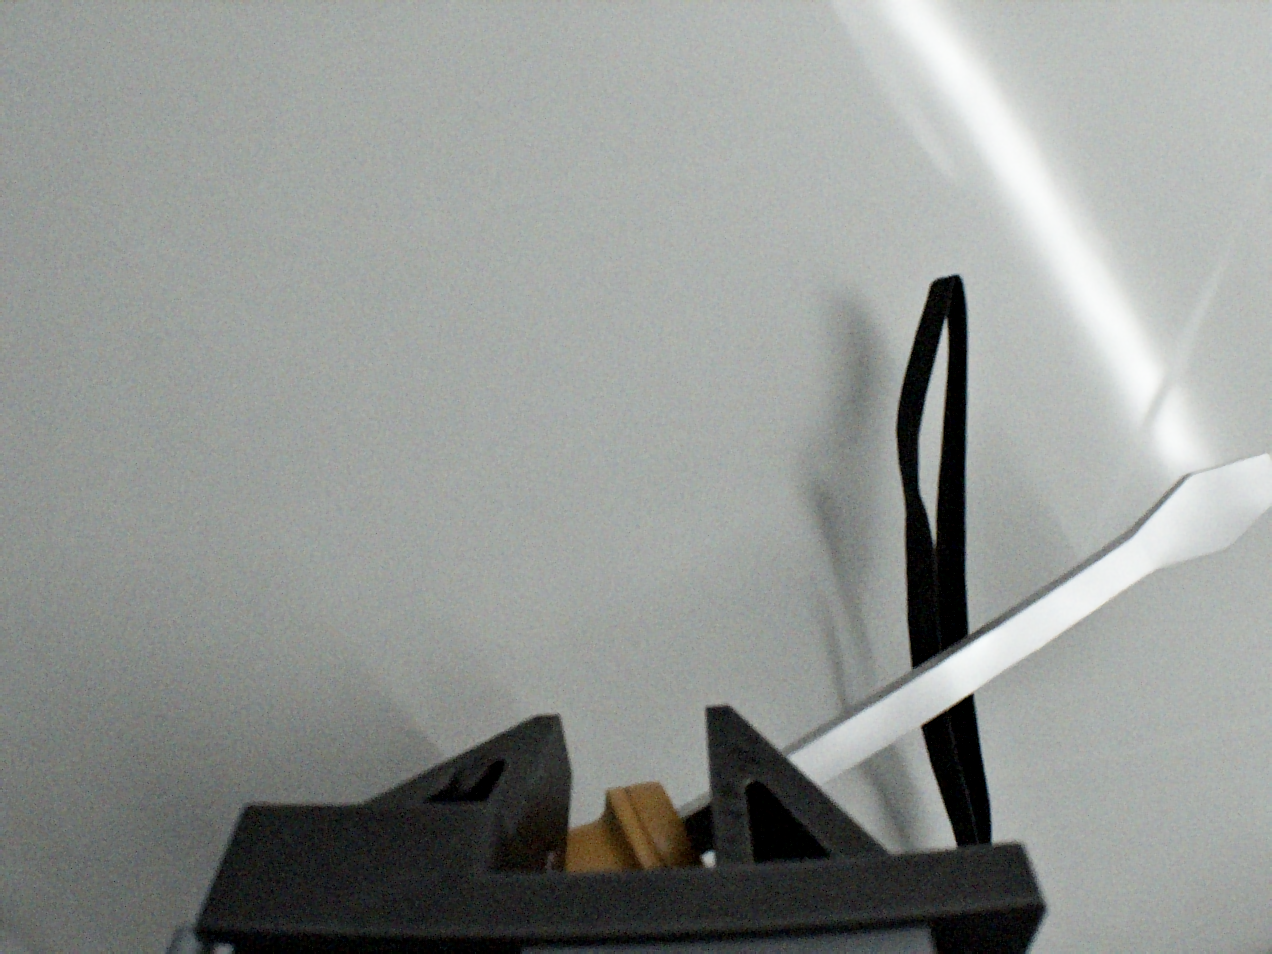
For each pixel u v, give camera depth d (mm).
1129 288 189
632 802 135
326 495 188
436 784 111
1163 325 191
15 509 185
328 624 192
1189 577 201
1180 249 188
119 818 197
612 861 131
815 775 140
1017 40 180
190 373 182
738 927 75
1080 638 201
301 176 177
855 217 184
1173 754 208
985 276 187
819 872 79
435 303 183
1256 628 204
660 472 190
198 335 181
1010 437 193
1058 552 198
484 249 182
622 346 186
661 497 191
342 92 175
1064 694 203
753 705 200
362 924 79
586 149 179
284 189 178
